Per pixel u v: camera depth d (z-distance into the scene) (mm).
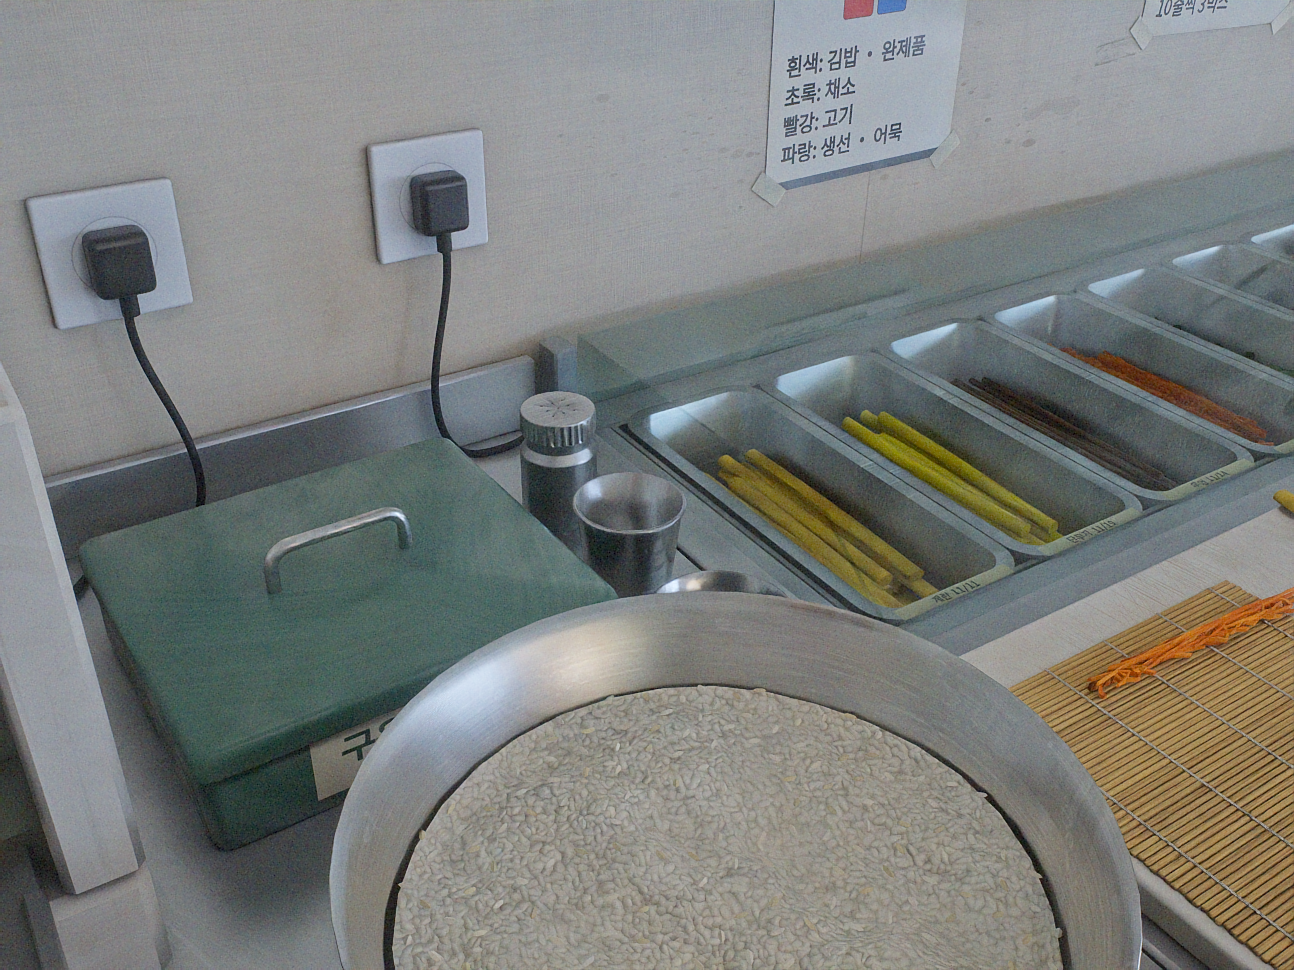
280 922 598
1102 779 656
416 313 926
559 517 853
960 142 1159
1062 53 1180
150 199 777
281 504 782
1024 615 812
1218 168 1402
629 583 784
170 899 609
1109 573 853
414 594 705
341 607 694
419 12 827
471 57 860
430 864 533
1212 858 611
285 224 841
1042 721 543
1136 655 727
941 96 1118
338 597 702
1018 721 550
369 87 831
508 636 587
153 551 737
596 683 615
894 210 1151
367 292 897
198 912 602
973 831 548
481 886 524
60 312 778
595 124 938
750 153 1030
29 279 768
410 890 517
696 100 978
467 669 571
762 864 532
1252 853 614
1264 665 737
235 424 886
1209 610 782
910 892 532
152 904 528
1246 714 700
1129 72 1245
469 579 718
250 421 892
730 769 572
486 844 544
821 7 1002
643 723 600
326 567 726
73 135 746
